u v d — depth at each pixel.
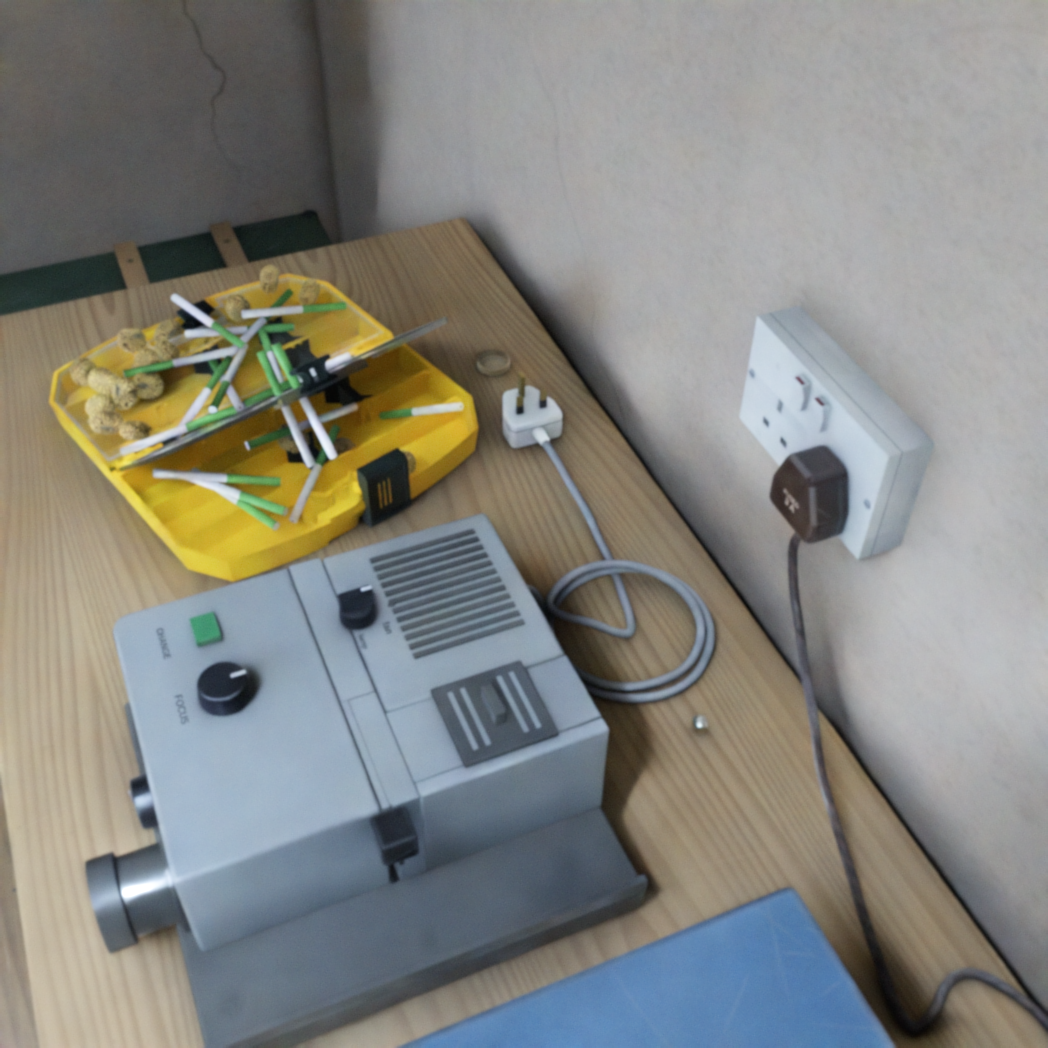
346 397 1.097
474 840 0.753
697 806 0.825
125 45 1.747
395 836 0.677
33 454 1.065
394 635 0.778
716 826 0.814
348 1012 0.698
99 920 0.679
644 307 1.023
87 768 0.841
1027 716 0.695
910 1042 0.715
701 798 0.829
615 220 1.030
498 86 1.198
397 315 1.215
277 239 1.848
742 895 0.779
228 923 0.705
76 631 0.926
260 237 1.852
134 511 1.017
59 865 0.789
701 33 0.821
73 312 1.213
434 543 0.834
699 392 0.971
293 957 0.716
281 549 0.960
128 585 0.959
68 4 1.681
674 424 1.031
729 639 0.927
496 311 1.221
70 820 0.812
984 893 0.786
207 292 1.239
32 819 0.812
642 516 1.019
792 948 0.576
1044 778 0.696
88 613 0.939
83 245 1.922
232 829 0.679
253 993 0.701
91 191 1.869
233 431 1.061
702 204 0.883
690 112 0.863
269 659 0.764
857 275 0.731
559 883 0.751
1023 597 0.670
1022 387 0.625
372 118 1.675
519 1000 0.558
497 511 1.022
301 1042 0.700
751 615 0.945
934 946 0.757
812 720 0.804
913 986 0.739
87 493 1.032
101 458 1.020
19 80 1.721
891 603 0.795
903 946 0.756
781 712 0.880
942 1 0.603
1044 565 0.647
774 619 0.957
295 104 1.905
